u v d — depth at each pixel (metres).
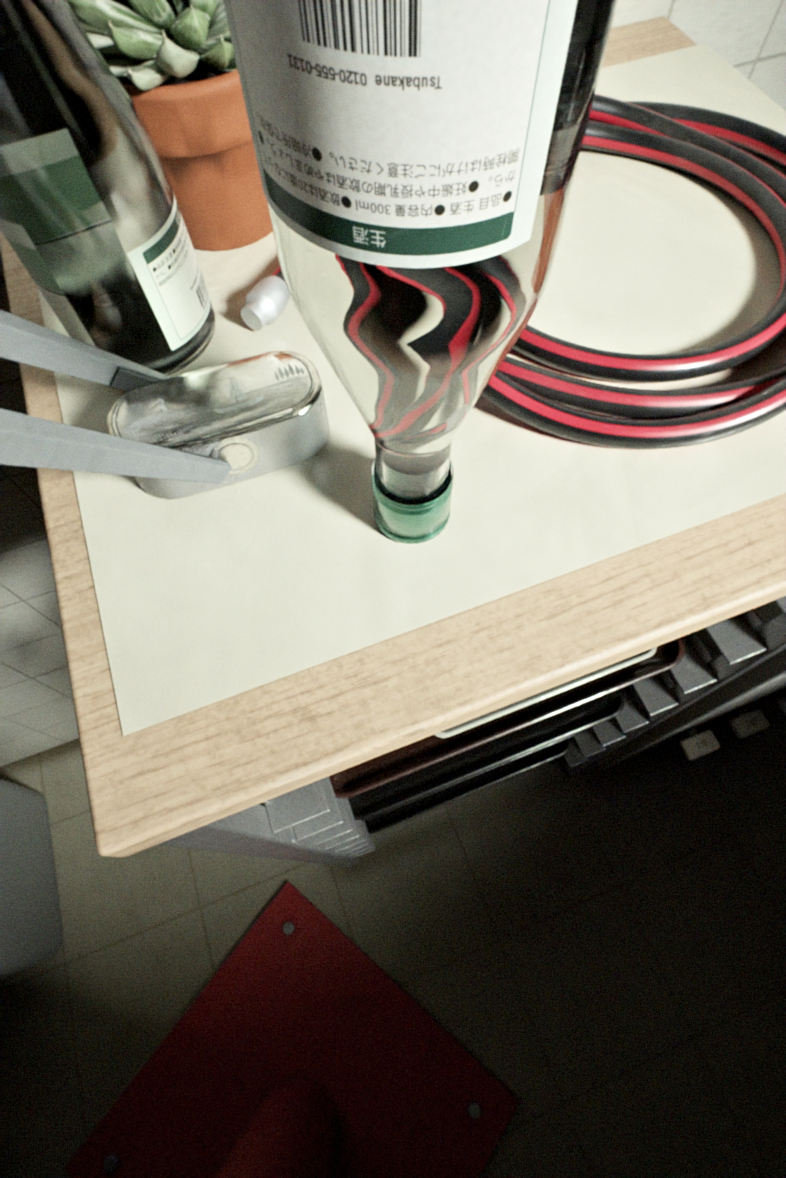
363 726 0.212
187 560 0.241
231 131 0.259
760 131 0.339
